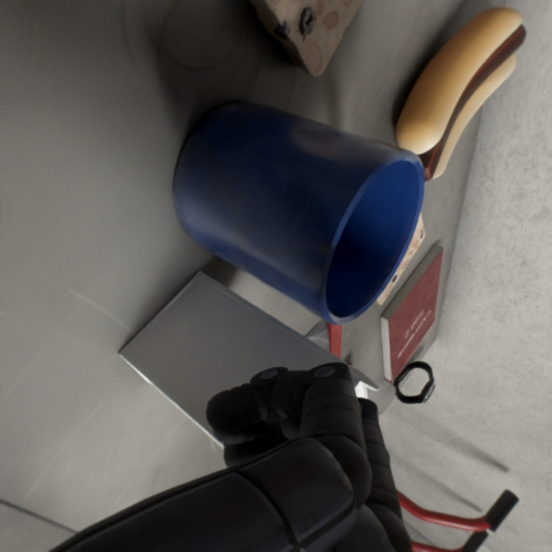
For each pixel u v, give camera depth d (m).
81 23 0.164
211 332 0.242
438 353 0.919
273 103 0.255
